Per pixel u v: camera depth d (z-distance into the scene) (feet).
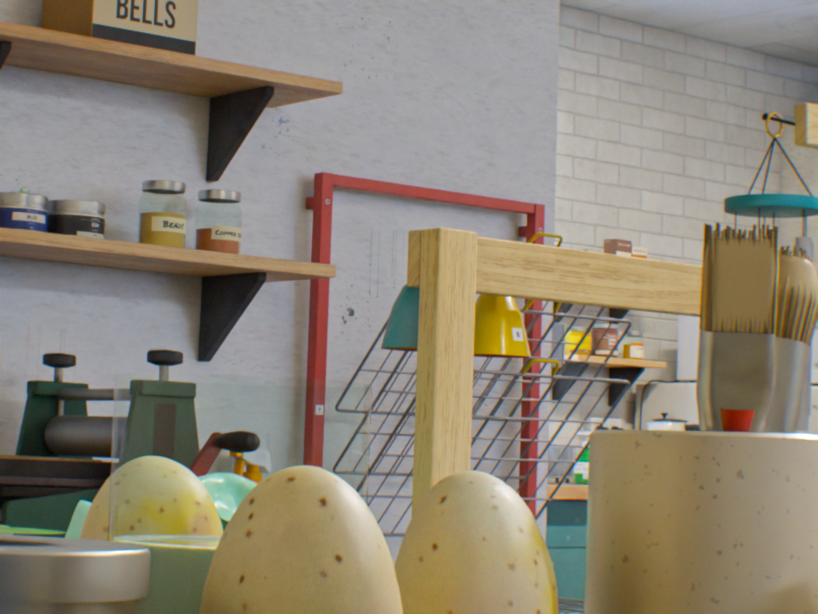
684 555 2.149
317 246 11.042
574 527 19.159
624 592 2.187
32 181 10.153
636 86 22.835
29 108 10.169
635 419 22.296
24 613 1.637
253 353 10.916
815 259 23.731
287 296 11.080
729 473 2.148
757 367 2.178
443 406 5.034
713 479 2.150
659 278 5.658
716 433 2.159
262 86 10.436
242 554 1.798
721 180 23.624
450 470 5.035
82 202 9.716
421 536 2.096
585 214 22.193
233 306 10.460
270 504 1.808
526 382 11.560
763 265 2.173
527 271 5.347
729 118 23.789
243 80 10.287
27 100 10.165
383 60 11.609
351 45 11.472
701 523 2.147
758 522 2.144
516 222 12.163
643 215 22.762
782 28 22.800
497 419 11.689
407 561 2.098
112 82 10.481
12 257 10.054
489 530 2.076
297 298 11.121
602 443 2.250
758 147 24.081
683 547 2.151
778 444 2.160
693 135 23.373
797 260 2.359
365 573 1.776
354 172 11.424
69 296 10.240
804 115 6.122
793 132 24.198
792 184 24.136
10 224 9.500
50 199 10.210
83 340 10.273
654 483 2.176
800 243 6.222
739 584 2.135
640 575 2.174
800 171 24.051
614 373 22.145
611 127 22.538
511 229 12.134
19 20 10.165
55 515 8.518
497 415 11.968
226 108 10.696
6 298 10.018
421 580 2.070
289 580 1.761
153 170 10.601
